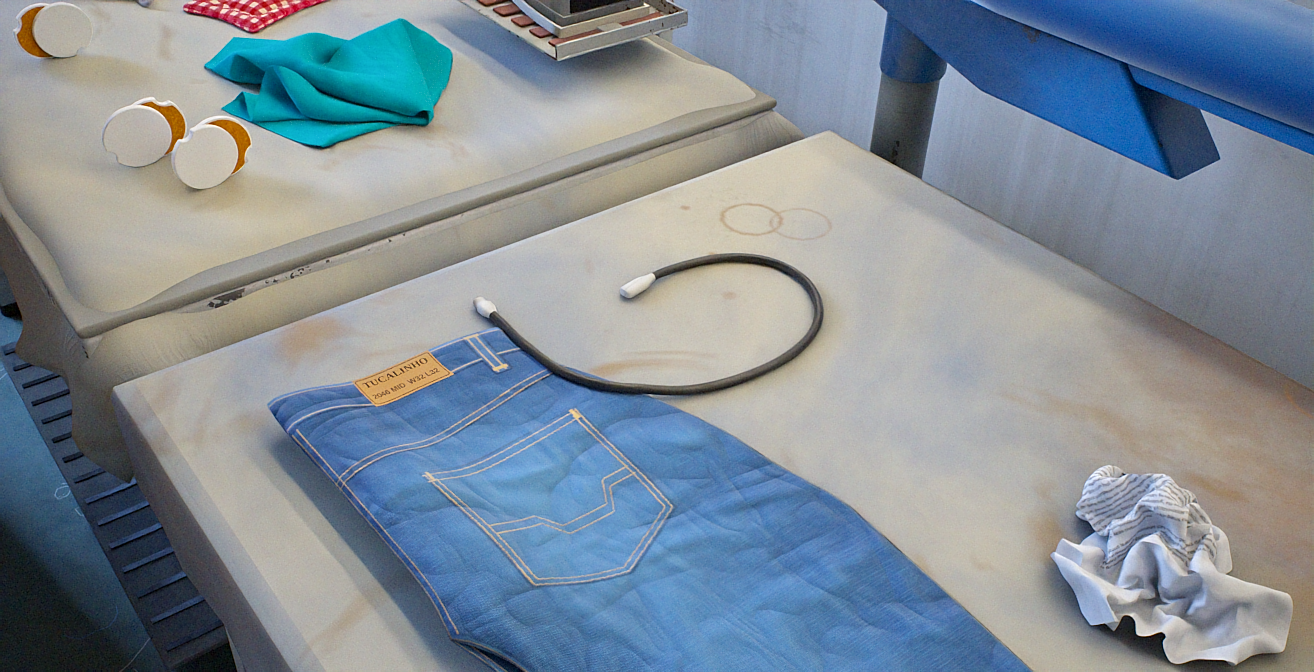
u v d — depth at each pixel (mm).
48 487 2041
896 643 747
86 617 1820
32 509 1999
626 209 1185
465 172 1226
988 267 1117
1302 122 930
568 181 1265
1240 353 1022
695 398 951
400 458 844
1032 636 768
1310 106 915
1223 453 915
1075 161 1464
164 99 1359
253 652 809
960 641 752
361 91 1307
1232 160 1301
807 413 940
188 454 884
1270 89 933
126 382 958
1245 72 944
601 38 1373
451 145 1277
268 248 1115
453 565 760
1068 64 1103
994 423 936
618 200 1306
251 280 1084
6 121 1284
